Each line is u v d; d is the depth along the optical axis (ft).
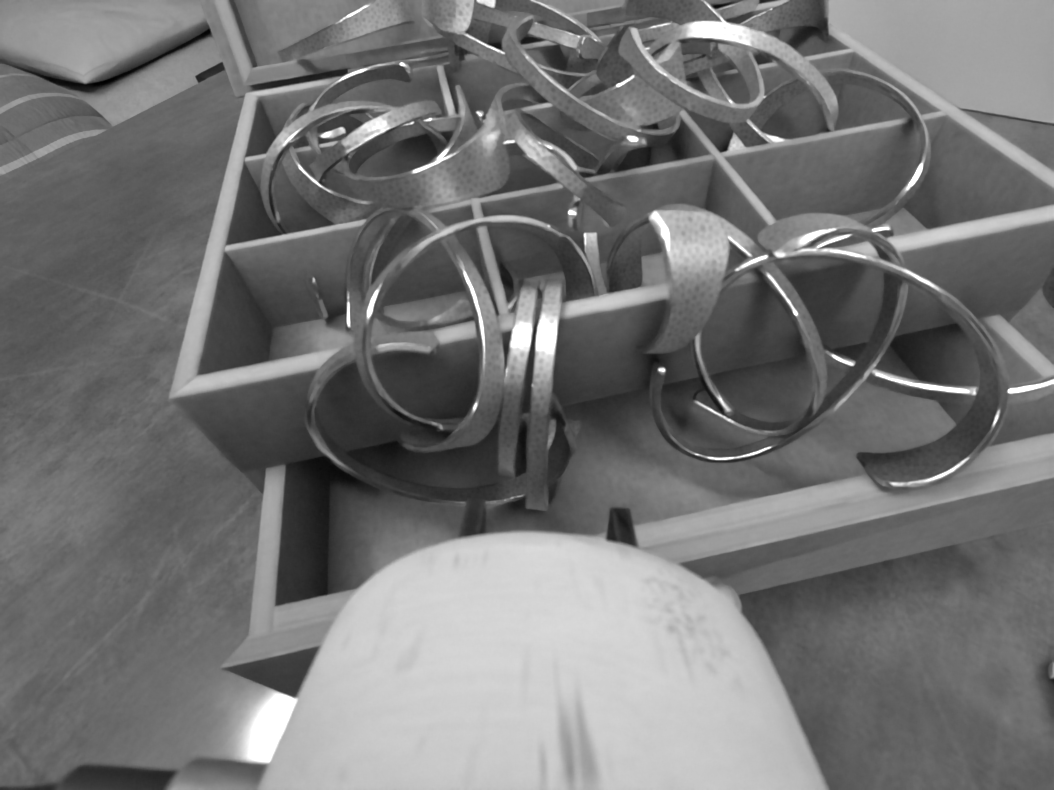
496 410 0.455
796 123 0.767
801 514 0.466
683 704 0.204
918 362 0.678
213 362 0.484
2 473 0.822
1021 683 0.555
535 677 0.205
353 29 0.714
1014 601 0.601
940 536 0.543
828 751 0.534
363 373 0.419
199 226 1.180
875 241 0.420
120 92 3.832
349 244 0.575
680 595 0.260
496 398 0.448
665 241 0.414
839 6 1.204
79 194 1.305
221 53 0.783
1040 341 0.811
